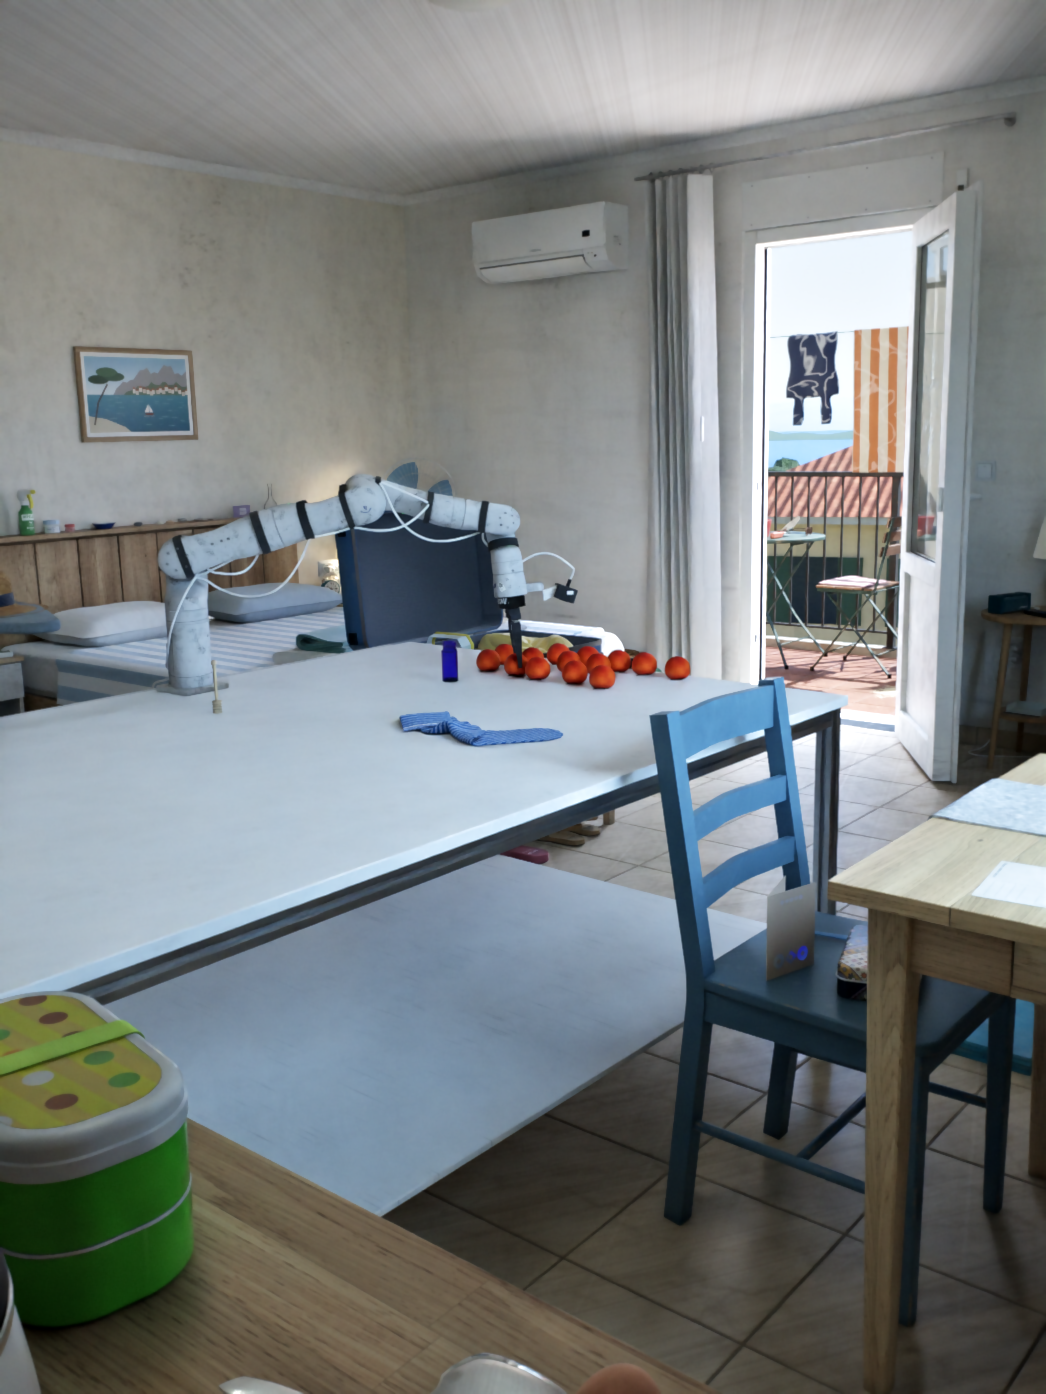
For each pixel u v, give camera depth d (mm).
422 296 6890
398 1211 2243
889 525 6657
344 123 5209
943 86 4869
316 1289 646
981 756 5181
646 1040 2347
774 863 2269
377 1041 2369
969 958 1597
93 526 5665
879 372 6869
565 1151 2416
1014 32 4212
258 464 6318
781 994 1993
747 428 5820
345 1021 2454
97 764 2252
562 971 2656
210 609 5834
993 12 4000
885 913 1641
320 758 2255
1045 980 1538
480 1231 2181
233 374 6145
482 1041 2359
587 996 2536
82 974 1387
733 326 5755
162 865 1707
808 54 4404
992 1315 1945
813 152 5382
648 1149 2416
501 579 2912
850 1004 1952
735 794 2194
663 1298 2001
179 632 2838
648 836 4271
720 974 2073
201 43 4111
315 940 2852
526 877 3222
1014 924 1496
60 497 5529
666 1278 2048
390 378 6930
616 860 4045
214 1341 611
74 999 747
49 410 5445
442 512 2857
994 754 4933
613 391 6221
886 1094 1690
